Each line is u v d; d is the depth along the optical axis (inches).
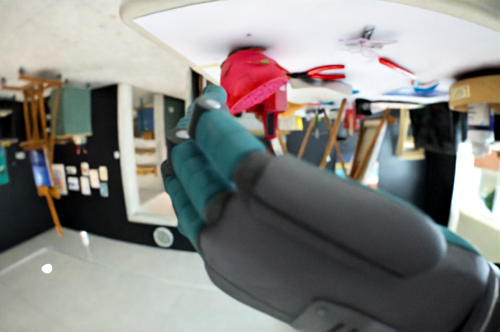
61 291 74.88
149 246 133.03
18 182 110.77
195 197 3.07
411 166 105.89
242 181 2.39
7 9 26.09
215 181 3.06
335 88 15.87
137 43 68.91
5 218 95.99
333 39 9.37
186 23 7.64
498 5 3.98
